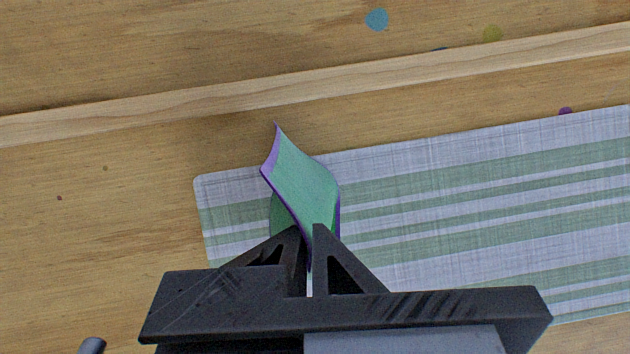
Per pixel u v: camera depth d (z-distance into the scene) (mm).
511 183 346
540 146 344
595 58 343
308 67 325
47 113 292
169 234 331
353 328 69
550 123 343
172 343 78
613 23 341
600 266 362
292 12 319
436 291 72
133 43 312
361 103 332
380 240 342
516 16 334
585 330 372
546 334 369
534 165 346
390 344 67
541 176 348
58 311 331
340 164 332
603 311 367
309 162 285
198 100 300
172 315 72
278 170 148
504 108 342
